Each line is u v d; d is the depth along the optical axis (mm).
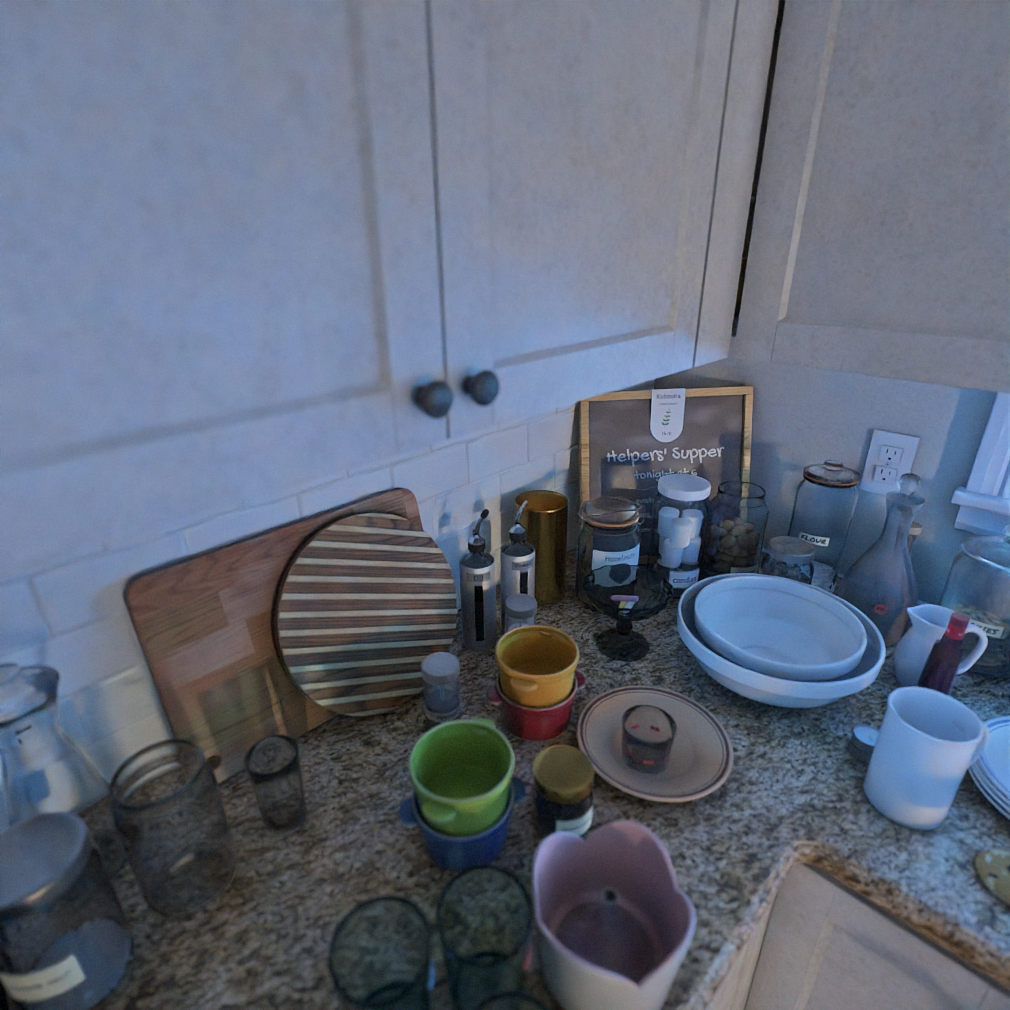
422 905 633
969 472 1016
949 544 1068
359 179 442
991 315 693
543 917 589
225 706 770
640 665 978
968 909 622
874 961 706
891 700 705
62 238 334
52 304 339
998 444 965
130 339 371
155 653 712
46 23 305
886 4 677
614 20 571
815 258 802
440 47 450
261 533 805
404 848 692
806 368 1148
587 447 1205
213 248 388
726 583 1004
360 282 467
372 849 692
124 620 718
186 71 352
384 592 886
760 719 867
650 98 638
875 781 724
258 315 420
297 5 382
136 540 701
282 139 398
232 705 776
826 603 954
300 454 466
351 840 702
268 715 809
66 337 348
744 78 736
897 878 653
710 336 862
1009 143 641
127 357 372
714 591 997
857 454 1130
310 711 849
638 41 601
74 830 533
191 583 734
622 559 1064
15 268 324
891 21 678
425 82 450
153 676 716
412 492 944
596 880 629
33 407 347
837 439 1147
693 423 1228
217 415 420
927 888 642
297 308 438
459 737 708
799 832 704
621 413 1208
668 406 1209
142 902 640
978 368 711
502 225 548
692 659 990
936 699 716
